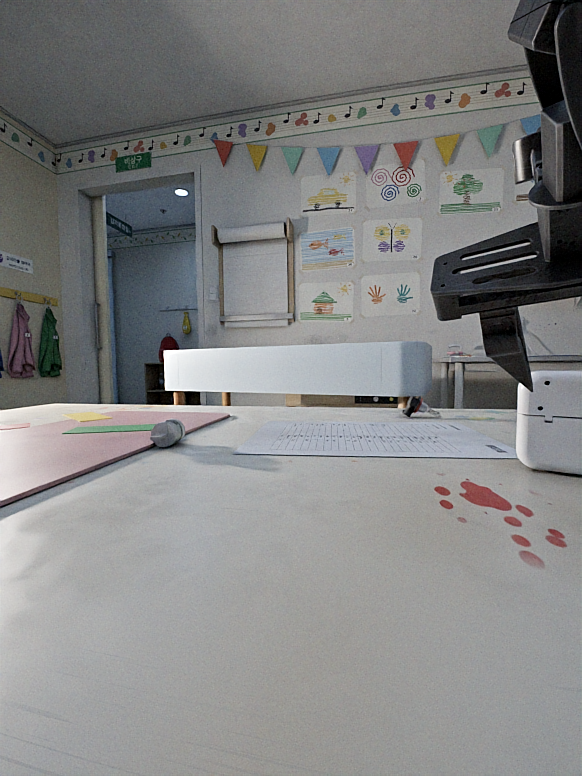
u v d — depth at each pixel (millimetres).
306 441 417
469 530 191
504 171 2018
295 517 212
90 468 307
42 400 2552
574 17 110
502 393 2109
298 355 1055
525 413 290
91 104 2203
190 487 266
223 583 148
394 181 2147
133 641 116
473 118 2030
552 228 174
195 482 278
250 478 286
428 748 82
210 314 2464
